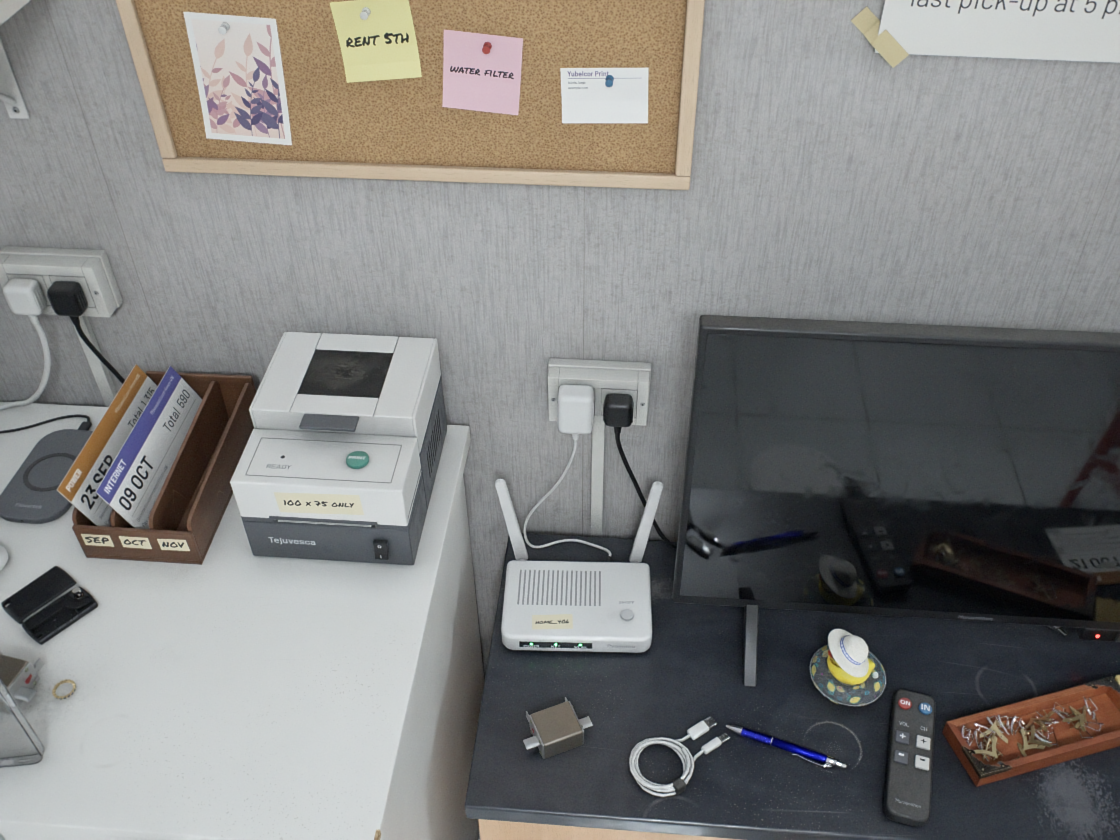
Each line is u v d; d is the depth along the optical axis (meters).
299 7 1.006
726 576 1.255
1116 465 1.084
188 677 1.053
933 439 1.082
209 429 1.266
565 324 1.248
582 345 1.267
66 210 1.199
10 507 1.212
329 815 0.945
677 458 1.380
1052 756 1.175
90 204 1.190
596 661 1.301
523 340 1.269
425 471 1.185
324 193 1.155
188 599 1.125
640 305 1.220
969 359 1.010
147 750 0.994
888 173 1.082
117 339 1.323
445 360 1.301
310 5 1.004
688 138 1.056
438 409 1.243
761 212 1.124
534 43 1.010
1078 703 1.247
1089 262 1.131
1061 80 1.002
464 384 1.325
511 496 1.456
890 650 1.309
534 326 1.253
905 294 1.179
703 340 1.022
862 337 1.004
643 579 1.351
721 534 1.206
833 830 1.139
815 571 1.235
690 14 0.973
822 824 1.144
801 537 1.198
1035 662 1.294
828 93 1.030
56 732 1.009
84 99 1.103
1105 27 0.959
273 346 1.309
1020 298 1.169
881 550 1.201
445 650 1.301
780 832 1.140
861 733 1.224
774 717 1.241
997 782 1.178
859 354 1.017
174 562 1.161
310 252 1.209
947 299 1.178
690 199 1.121
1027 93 1.013
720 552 1.227
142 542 1.141
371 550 1.137
